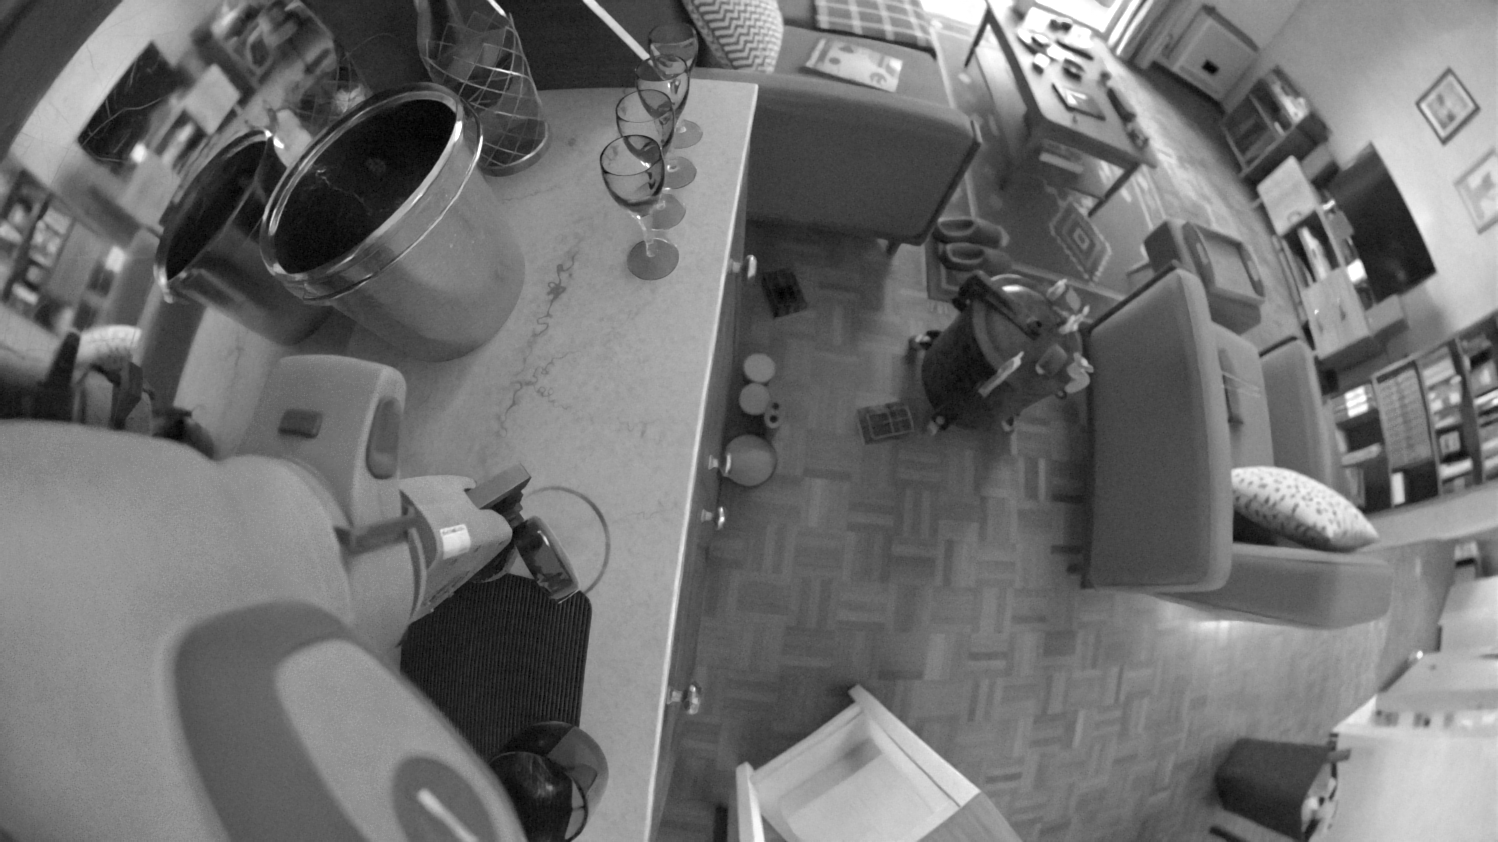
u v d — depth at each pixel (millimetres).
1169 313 876
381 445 152
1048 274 1490
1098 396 1150
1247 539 875
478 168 314
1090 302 1469
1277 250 1674
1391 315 858
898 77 1160
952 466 1294
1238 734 998
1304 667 1045
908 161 1019
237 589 67
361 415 142
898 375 1365
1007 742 1069
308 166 269
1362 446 1186
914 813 812
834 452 1297
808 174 1122
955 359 1094
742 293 1423
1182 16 1553
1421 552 1142
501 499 268
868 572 1210
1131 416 996
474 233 320
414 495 190
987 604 1187
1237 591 620
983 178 1604
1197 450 749
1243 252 1149
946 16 2005
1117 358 1081
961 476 1287
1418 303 741
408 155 340
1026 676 1125
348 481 131
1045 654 1142
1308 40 998
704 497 654
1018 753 1057
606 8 795
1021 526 1249
